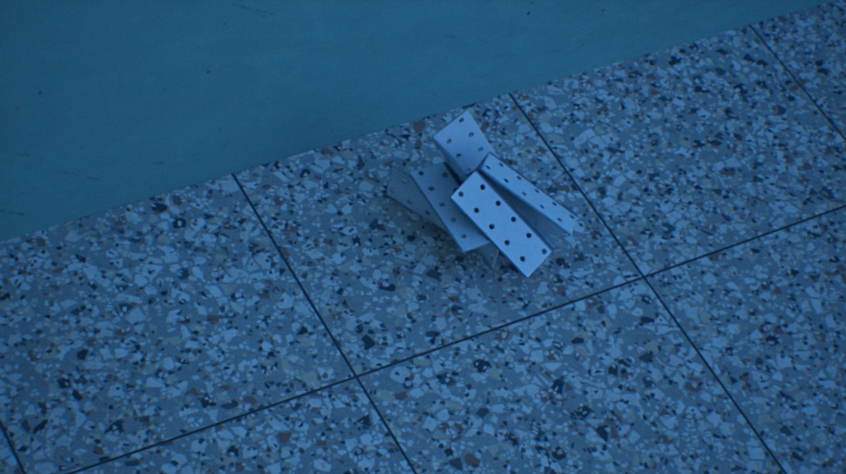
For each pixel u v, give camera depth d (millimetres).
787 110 2035
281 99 1821
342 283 1801
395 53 1854
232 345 1738
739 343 1823
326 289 1794
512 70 1964
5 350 1697
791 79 2067
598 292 1838
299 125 1863
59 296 1744
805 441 1761
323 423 1699
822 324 1853
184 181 1840
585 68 2023
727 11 2073
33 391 1675
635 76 2033
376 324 1776
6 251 1767
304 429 1692
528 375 1764
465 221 1812
